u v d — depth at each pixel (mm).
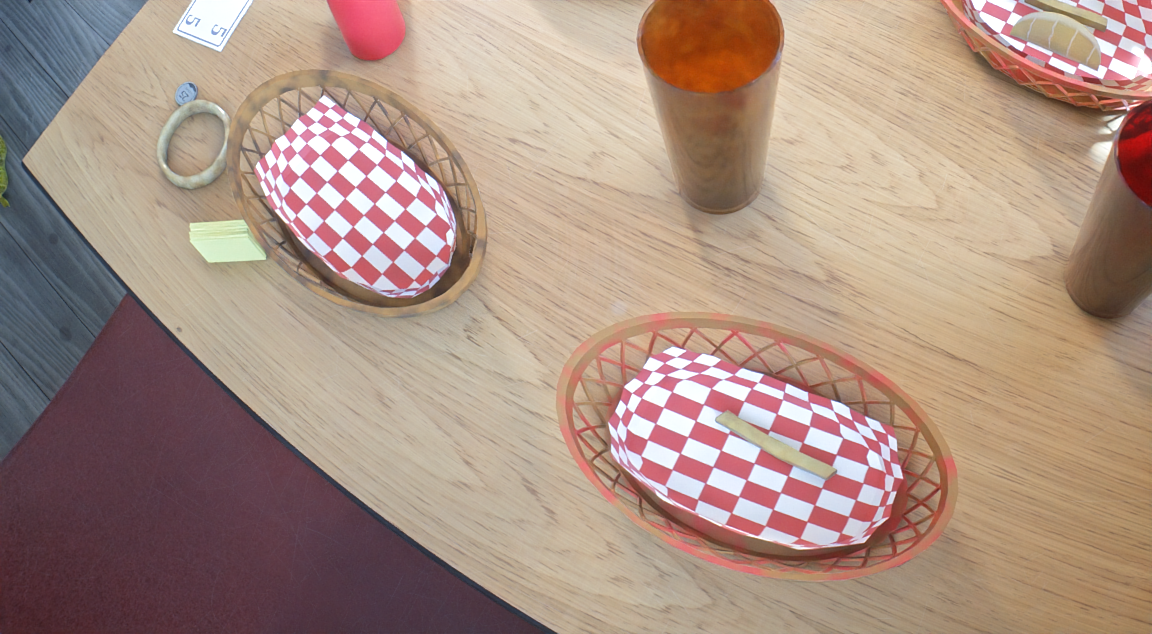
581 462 539
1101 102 740
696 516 565
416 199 691
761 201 710
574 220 694
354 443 575
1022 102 767
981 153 739
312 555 757
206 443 812
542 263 672
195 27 780
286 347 613
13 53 1629
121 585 698
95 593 690
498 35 790
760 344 643
